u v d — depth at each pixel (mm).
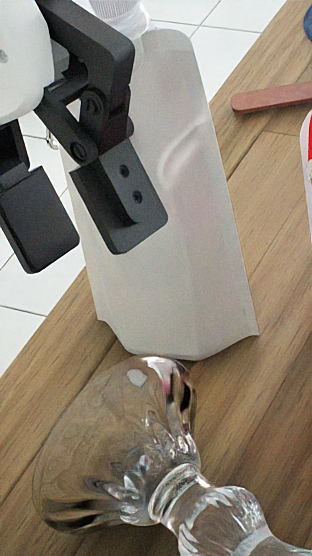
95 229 760
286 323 815
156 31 685
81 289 868
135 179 565
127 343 809
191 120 715
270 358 795
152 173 720
